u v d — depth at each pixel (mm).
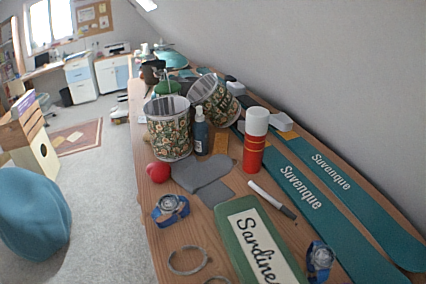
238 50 719
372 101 286
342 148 573
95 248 1018
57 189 1102
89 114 2503
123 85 3044
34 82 2654
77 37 2678
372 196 433
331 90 393
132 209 1297
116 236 1111
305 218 403
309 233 374
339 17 214
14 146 1062
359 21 188
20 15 1857
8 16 1686
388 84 220
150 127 511
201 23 797
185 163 548
